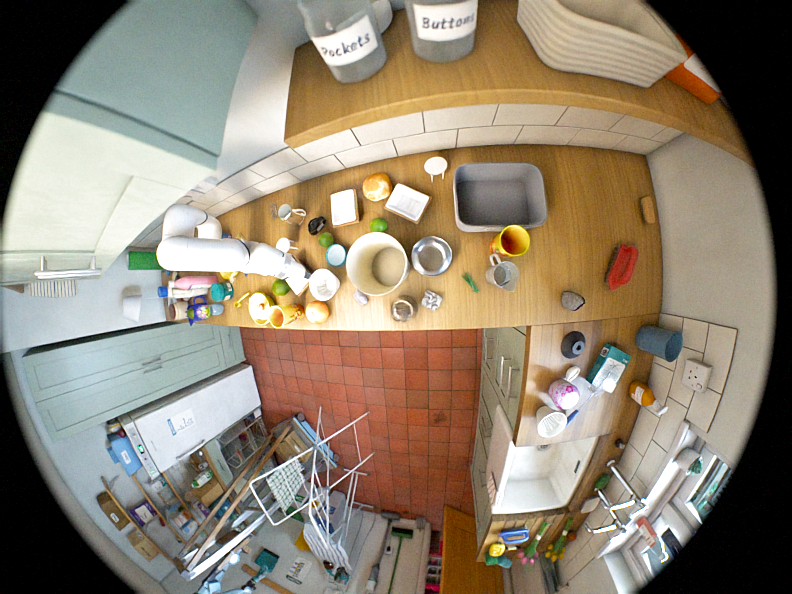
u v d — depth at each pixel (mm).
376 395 1701
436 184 586
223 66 123
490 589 756
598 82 112
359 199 654
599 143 396
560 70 125
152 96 72
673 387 310
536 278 535
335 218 638
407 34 164
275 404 2067
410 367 1597
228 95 142
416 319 642
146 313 1007
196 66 96
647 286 418
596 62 92
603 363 458
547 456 779
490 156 532
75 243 158
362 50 144
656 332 363
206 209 750
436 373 1546
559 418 490
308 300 741
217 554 537
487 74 151
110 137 57
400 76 176
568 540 511
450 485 1603
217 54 110
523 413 572
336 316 715
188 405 1250
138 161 94
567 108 310
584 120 329
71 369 476
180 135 108
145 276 1007
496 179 526
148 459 777
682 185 253
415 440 1651
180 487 1182
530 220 512
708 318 215
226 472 1429
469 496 1560
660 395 357
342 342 1735
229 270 408
